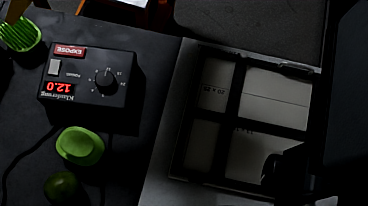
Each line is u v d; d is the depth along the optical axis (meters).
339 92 0.287
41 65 0.806
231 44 1.793
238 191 0.723
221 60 0.800
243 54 0.773
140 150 0.770
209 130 0.753
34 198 0.724
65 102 0.722
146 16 1.066
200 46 0.824
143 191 0.722
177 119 0.771
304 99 0.790
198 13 1.828
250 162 0.741
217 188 0.736
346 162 0.250
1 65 0.769
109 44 0.834
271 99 0.784
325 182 0.345
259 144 0.753
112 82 0.718
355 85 0.262
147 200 0.718
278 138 0.760
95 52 0.755
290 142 0.760
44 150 0.753
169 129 0.763
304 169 0.364
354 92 0.261
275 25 1.845
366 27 0.266
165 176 0.734
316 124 0.317
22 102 0.778
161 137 0.757
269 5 1.877
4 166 0.737
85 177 0.745
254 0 1.878
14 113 0.770
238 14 1.846
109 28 0.845
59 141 0.691
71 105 0.732
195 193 0.730
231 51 0.826
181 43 0.824
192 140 0.744
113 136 0.774
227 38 1.801
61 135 0.695
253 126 0.758
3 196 0.714
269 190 0.387
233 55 0.795
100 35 0.839
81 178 0.744
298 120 0.775
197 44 0.824
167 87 0.815
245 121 0.760
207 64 0.795
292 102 0.786
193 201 0.725
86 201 0.731
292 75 0.804
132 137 0.777
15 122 0.765
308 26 1.861
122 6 1.028
